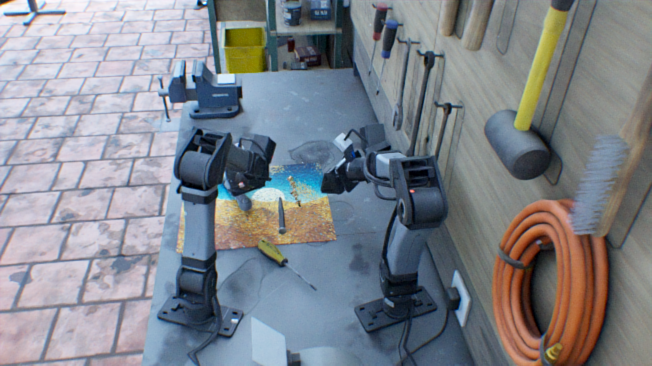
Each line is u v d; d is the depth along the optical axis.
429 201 0.977
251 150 1.402
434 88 1.176
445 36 1.087
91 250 2.599
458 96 1.037
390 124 1.648
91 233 2.693
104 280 2.449
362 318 1.240
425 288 1.314
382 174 1.156
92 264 2.528
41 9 5.088
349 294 1.309
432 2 1.152
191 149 1.120
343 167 1.356
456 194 1.084
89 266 2.519
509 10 0.808
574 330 0.621
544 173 0.739
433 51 1.168
